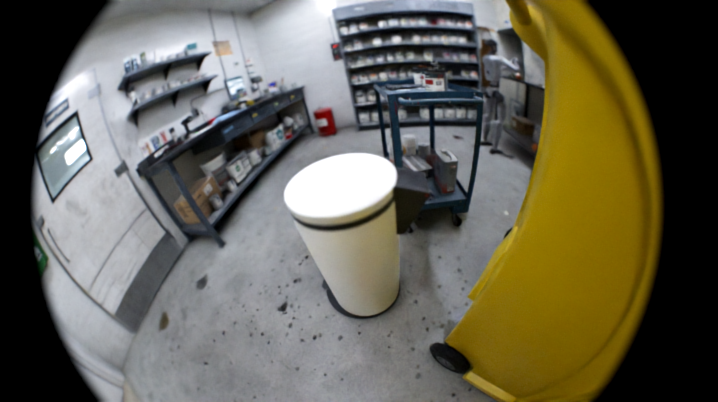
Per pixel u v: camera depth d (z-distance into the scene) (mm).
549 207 147
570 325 131
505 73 1563
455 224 1197
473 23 1518
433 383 553
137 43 606
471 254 1017
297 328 889
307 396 593
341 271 618
